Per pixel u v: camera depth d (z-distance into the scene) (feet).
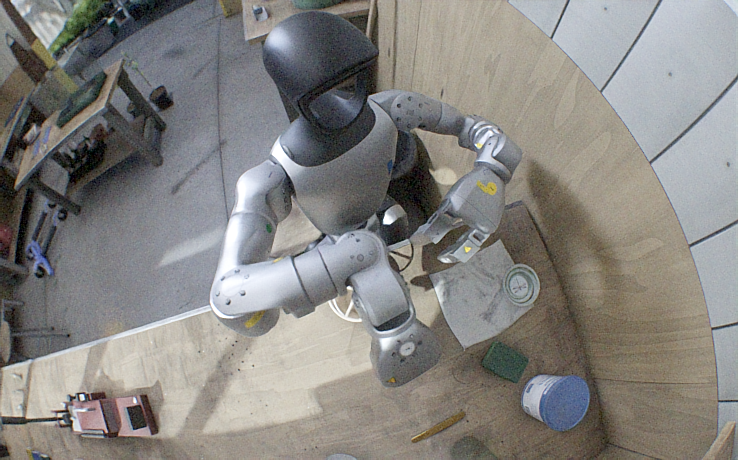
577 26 1.043
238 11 8.149
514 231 2.131
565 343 1.828
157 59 7.609
